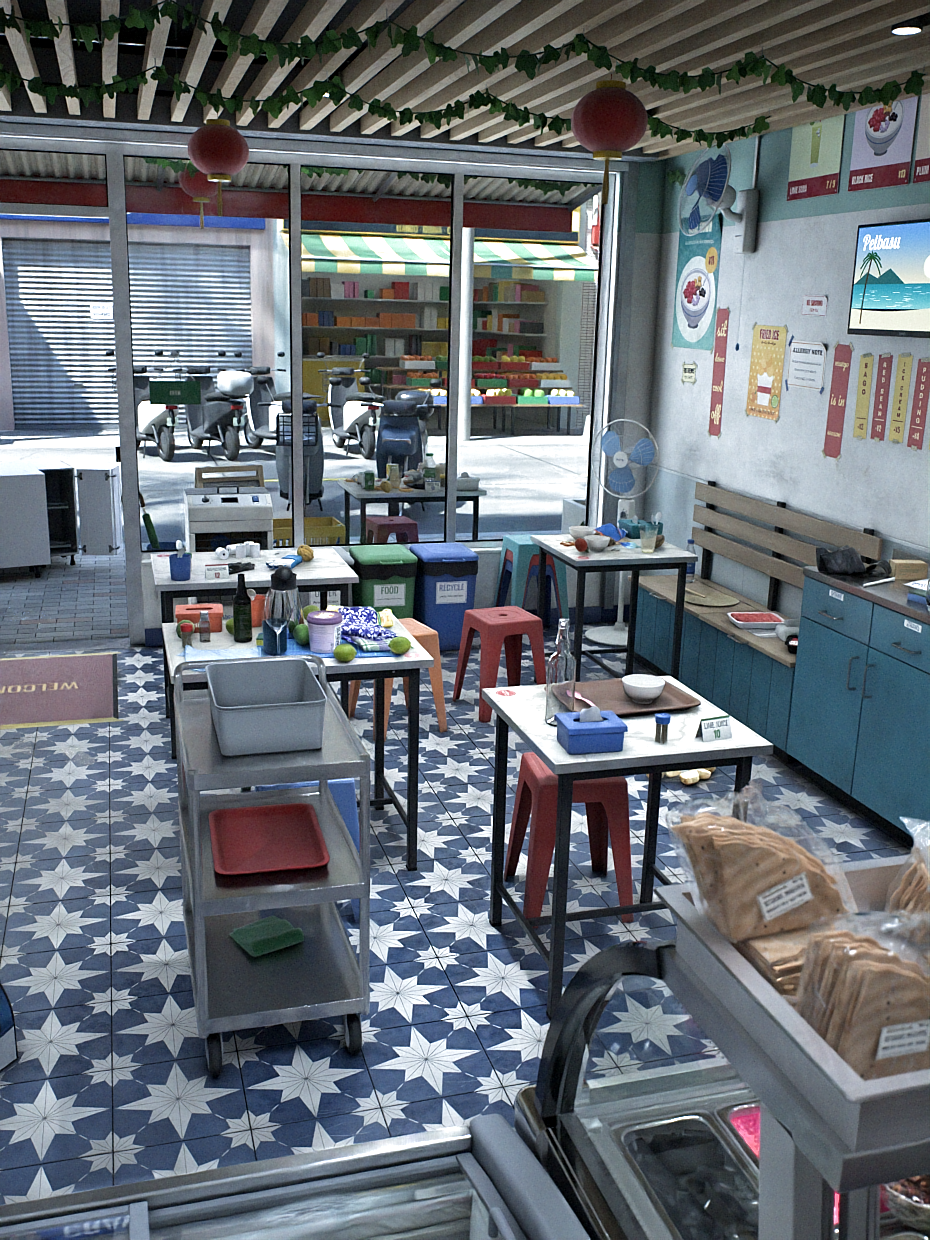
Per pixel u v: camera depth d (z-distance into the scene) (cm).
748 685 510.2
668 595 581.2
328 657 363.3
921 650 392.0
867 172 473.0
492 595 679.5
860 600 423.2
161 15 313.5
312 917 325.4
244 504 589.8
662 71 422.2
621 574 659.6
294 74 552.7
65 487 820.5
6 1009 280.1
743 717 515.7
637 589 588.1
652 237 652.0
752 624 521.6
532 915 351.4
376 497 687.9
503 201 792.3
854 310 474.0
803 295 522.6
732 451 590.5
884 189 464.3
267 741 275.4
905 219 453.1
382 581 613.7
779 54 375.4
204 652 365.4
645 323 663.8
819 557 451.9
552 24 362.4
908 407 457.5
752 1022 107.7
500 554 674.4
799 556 526.7
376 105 425.5
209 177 507.1
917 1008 99.0
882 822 428.0
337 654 357.3
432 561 617.8
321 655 364.9
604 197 408.7
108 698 544.2
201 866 264.3
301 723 276.4
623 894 355.3
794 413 534.8
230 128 501.0
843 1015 98.6
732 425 589.1
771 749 300.1
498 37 366.3
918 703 394.8
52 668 586.1
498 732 336.7
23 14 502.1
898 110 452.4
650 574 688.7
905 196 452.3
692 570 607.2
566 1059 157.5
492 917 351.8
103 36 311.1
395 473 736.7
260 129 554.7
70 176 710.2
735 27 343.7
